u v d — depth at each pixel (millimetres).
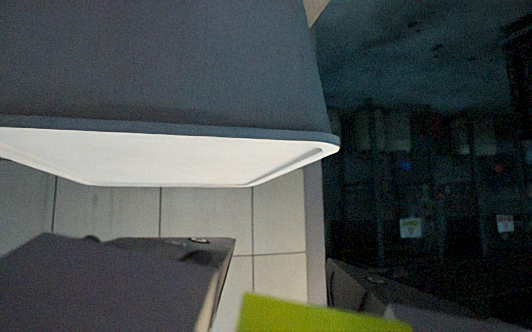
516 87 1820
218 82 251
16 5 224
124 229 630
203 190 688
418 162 3906
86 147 285
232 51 262
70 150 296
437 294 3696
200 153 323
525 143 4050
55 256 64
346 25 1861
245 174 496
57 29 227
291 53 278
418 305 83
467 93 2968
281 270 710
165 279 65
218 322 654
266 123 253
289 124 259
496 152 3830
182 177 521
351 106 3294
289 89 268
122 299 57
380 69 2446
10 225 573
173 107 236
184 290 63
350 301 98
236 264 684
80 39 230
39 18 226
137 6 250
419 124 4003
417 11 1733
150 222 646
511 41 1884
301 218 743
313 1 385
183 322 55
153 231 645
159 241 96
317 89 280
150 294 60
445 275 3770
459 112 3544
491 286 3954
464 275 3854
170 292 62
